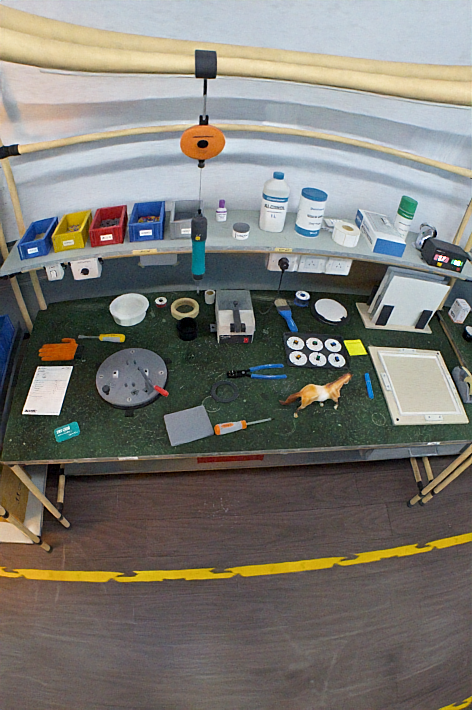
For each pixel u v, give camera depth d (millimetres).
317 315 1548
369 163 1085
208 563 1814
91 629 1616
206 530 1889
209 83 812
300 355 1435
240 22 711
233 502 1965
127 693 1482
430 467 2128
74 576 1728
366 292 1704
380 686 1539
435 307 1460
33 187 1039
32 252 1066
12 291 1470
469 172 996
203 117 602
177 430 1260
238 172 1148
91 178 1078
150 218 1160
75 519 1864
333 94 849
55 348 1405
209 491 1985
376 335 1545
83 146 943
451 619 1701
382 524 1951
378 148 961
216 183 1186
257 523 1921
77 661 1529
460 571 1832
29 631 1565
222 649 1624
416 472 1923
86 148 954
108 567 1767
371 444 1294
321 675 1577
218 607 1718
